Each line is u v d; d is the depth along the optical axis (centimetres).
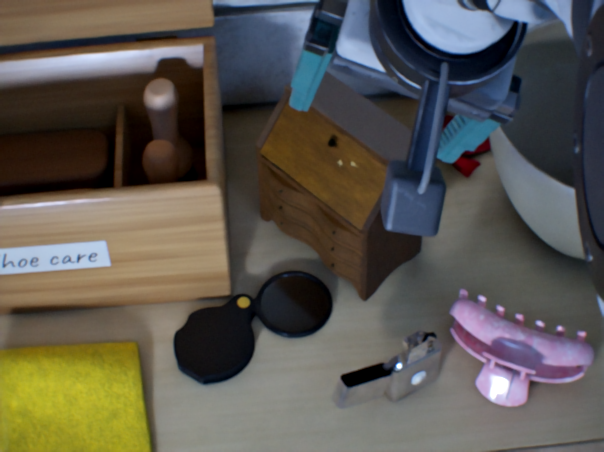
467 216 89.9
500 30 46.2
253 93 96.7
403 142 79.5
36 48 91.1
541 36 86.3
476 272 86.5
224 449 77.8
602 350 81.9
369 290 84.5
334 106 81.8
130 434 77.9
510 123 88.0
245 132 96.1
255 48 93.1
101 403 78.7
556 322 83.5
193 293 84.8
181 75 88.1
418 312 84.4
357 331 83.5
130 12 84.9
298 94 63.7
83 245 79.9
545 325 83.4
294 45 93.2
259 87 96.3
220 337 82.5
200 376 80.4
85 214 77.7
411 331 83.4
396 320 84.0
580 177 17.2
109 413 78.5
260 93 96.8
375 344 82.8
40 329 84.2
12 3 83.4
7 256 80.1
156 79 84.6
